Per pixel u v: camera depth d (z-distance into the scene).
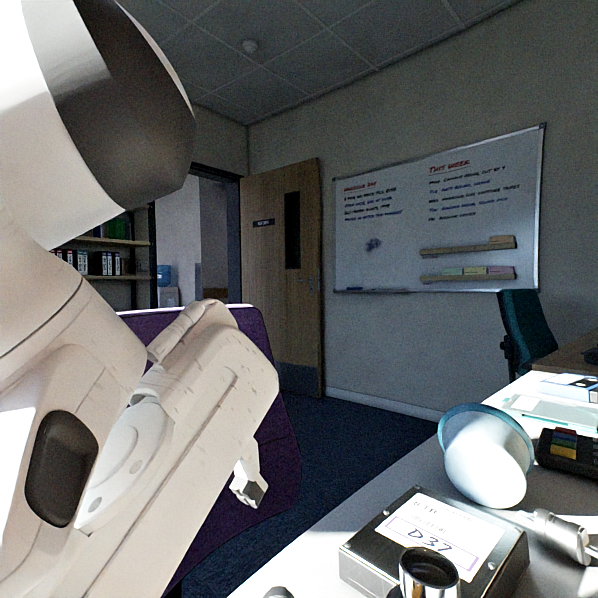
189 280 5.858
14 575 0.112
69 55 0.181
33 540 0.116
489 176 2.682
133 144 0.197
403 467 0.564
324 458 2.327
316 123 3.602
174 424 0.218
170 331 0.234
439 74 2.908
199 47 2.896
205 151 3.777
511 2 2.615
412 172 3.009
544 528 0.415
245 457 0.267
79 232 0.233
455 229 2.813
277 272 3.740
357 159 3.329
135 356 0.185
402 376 3.097
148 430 0.211
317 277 3.438
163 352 0.228
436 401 2.936
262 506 0.744
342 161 3.425
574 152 2.433
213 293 5.801
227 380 0.251
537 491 0.522
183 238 5.934
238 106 3.745
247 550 1.593
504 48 2.663
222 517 0.672
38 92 0.183
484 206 2.698
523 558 0.386
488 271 2.685
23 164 0.189
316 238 3.429
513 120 2.618
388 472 0.549
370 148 3.250
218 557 1.564
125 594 0.199
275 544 1.620
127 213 3.213
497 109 2.675
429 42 2.908
